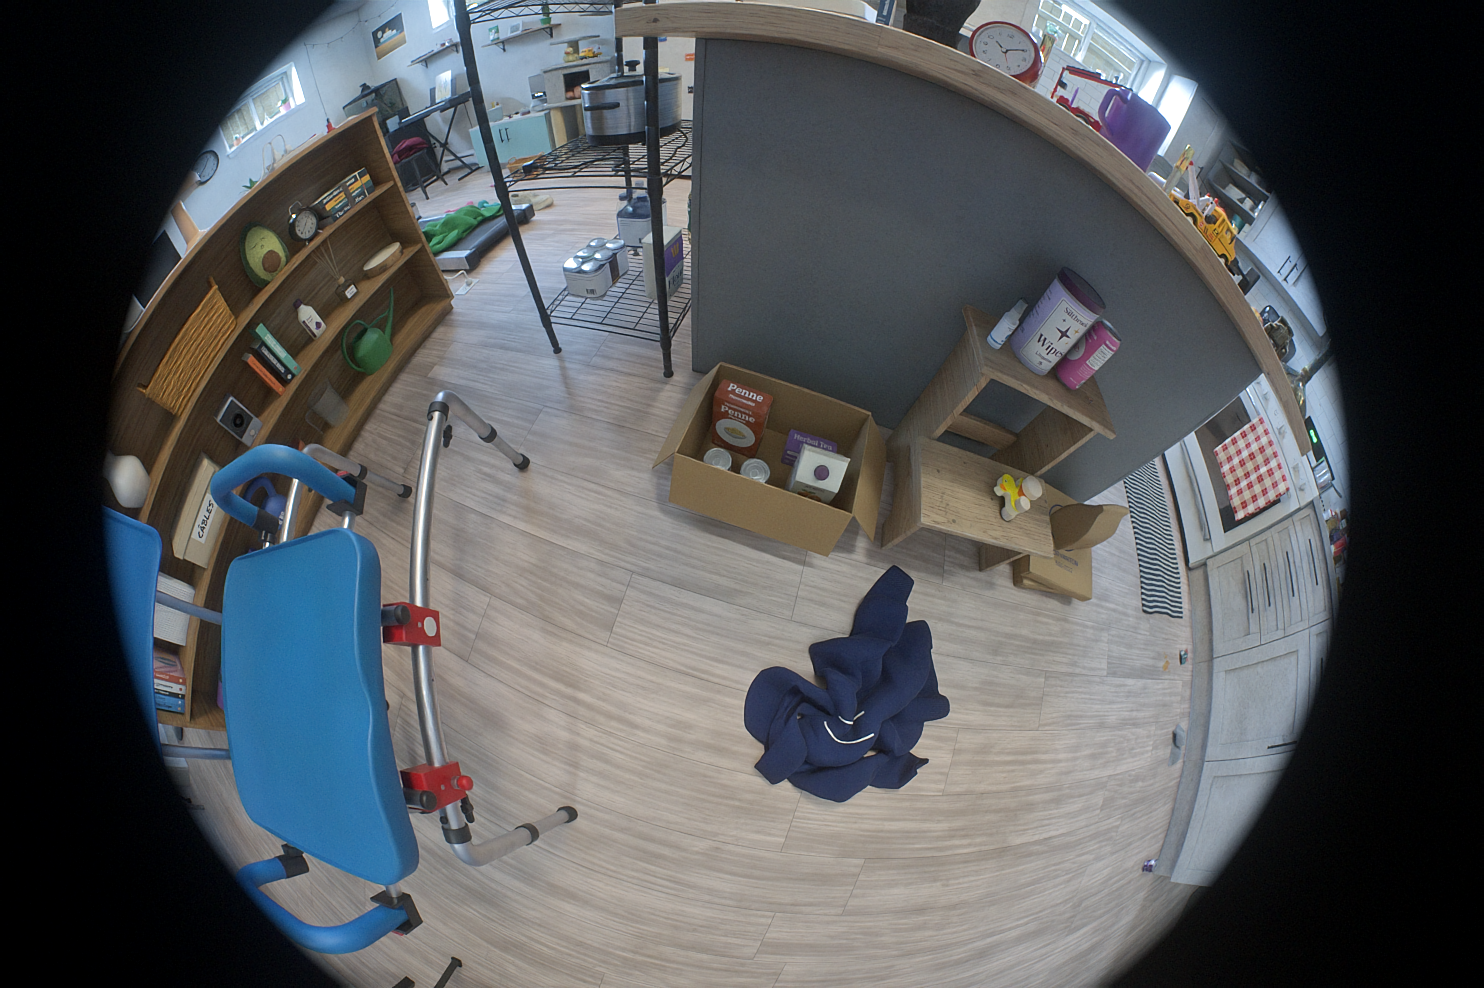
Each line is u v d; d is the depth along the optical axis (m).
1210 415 0.424
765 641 0.790
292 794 0.139
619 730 0.685
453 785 0.293
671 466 0.955
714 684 0.744
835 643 0.736
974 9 0.146
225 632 0.186
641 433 0.990
